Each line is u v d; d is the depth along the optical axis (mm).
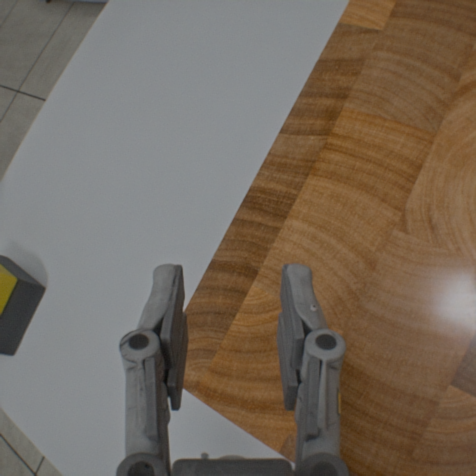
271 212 333
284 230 325
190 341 330
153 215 380
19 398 388
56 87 494
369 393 270
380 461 255
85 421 351
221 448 300
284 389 222
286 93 360
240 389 305
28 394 385
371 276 290
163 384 210
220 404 307
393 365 269
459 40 308
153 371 178
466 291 263
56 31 1871
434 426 248
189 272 350
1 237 460
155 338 191
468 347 253
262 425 291
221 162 367
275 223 329
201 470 122
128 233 386
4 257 432
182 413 319
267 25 390
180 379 221
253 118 366
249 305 319
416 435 251
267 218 333
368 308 285
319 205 319
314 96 346
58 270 409
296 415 215
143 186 394
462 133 290
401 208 294
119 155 417
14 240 449
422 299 273
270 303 313
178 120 399
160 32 446
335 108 335
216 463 124
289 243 320
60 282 404
